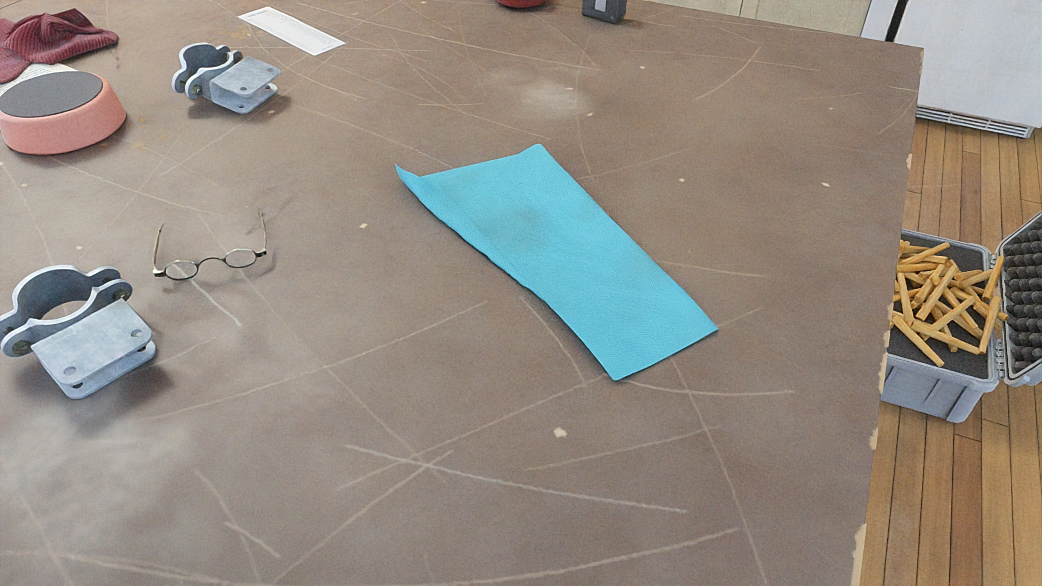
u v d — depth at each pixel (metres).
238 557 0.552
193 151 0.961
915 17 2.452
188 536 0.564
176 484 0.598
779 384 0.677
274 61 1.151
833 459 0.618
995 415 1.736
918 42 2.496
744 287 0.773
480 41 1.207
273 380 0.678
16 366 0.689
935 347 1.686
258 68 1.049
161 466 0.610
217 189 0.899
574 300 0.749
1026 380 1.544
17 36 1.137
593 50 1.184
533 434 0.635
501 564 0.549
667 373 0.686
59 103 0.949
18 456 0.617
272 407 0.655
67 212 0.864
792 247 0.822
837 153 0.964
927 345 1.658
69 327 0.664
